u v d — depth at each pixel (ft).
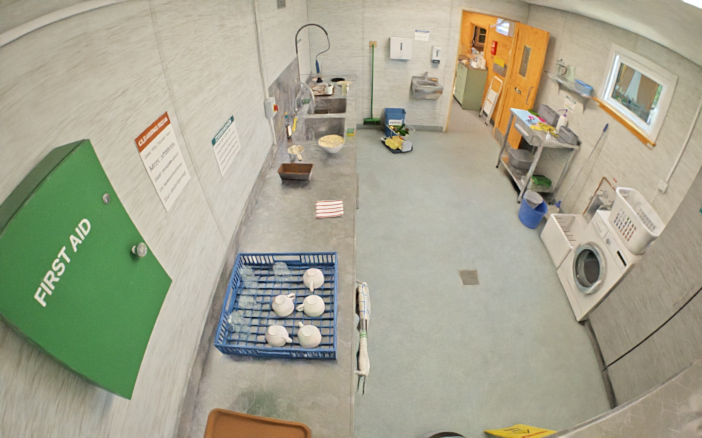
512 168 11.040
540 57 8.830
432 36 11.145
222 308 3.781
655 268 3.892
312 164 6.546
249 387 3.281
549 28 8.446
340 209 5.673
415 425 5.203
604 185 7.115
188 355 3.184
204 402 3.066
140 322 1.816
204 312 3.749
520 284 7.704
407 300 7.549
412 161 12.452
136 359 1.689
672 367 2.818
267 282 4.509
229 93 4.399
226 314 3.911
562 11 7.250
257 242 5.135
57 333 0.994
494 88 14.787
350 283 4.491
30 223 0.875
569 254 7.219
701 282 2.508
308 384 3.349
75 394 1.299
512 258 8.432
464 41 18.194
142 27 1.988
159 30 2.273
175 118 2.952
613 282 5.227
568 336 6.293
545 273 7.920
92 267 1.368
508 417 5.052
